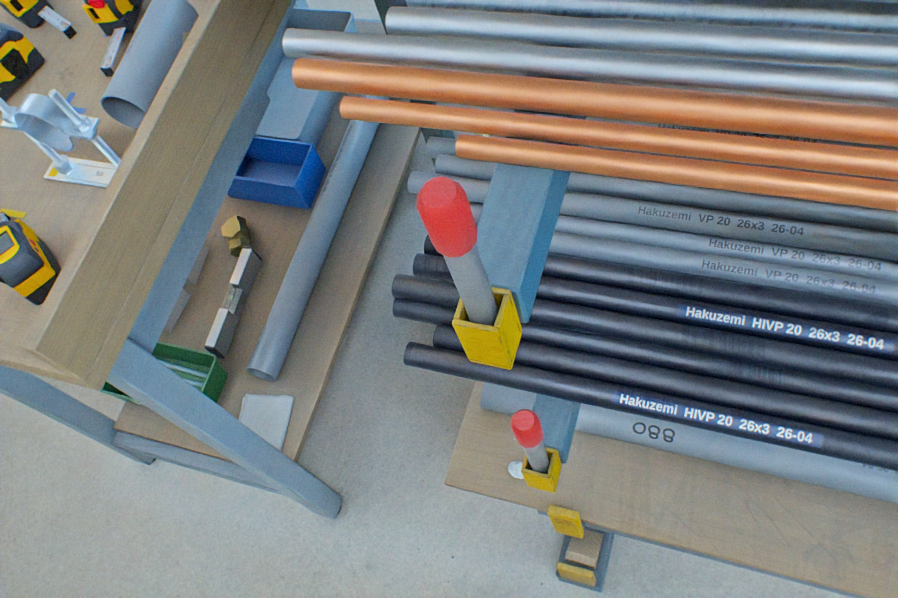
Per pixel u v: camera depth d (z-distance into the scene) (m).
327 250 1.613
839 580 0.972
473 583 1.465
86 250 0.786
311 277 1.573
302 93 1.852
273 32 1.019
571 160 0.507
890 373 0.702
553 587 1.431
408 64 0.579
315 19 1.868
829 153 0.466
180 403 1.023
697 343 0.755
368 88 0.573
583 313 0.792
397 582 1.497
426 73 0.556
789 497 1.026
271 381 1.536
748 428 0.731
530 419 0.678
